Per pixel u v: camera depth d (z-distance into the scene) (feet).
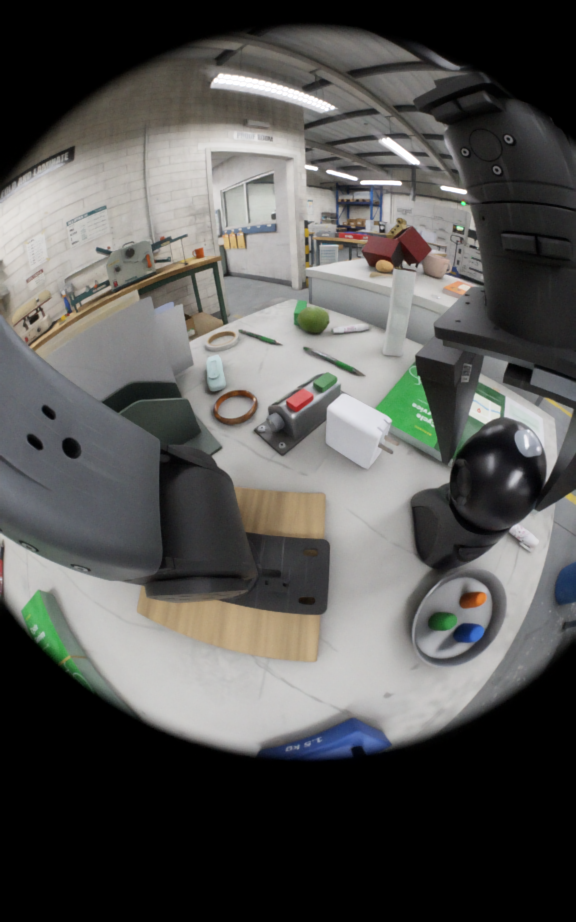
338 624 0.432
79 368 0.460
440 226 15.436
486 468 0.361
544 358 0.173
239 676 0.267
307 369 1.366
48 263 2.742
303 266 10.396
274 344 1.602
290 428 0.936
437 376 0.369
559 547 1.602
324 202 23.408
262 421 1.072
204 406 1.155
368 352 1.495
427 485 0.780
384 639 0.370
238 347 1.597
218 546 0.242
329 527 0.696
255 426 1.049
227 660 0.312
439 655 0.264
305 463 0.898
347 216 26.967
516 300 0.187
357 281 1.807
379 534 0.660
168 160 3.674
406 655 0.305
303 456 0.924
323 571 0.519
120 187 3.223
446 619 0.325
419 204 15.385
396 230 2.096
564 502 2.220
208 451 0.919
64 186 1.687
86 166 1.809
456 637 0.290
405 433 0.932
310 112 6.688
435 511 0.540
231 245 12.987
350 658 0.331
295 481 0.838
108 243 4.074
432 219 15.534
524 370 0.227
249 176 8.765
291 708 0.173
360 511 0.733
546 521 0.502
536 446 0.314
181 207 5.147
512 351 0.213
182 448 0.362
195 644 0.338
